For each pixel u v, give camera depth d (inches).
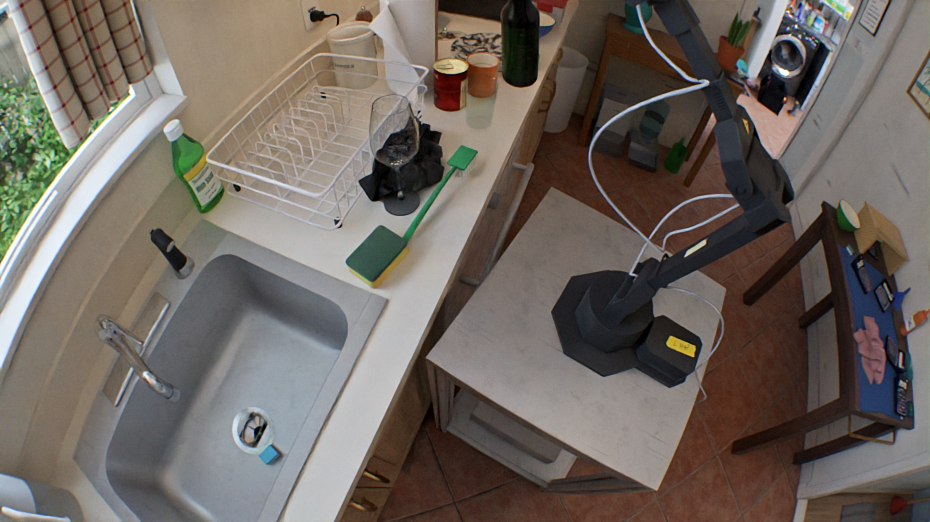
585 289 28.76
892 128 35.57
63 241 16.40
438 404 38.38
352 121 35.08
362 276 24.99
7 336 12.04
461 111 36.00
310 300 26.77
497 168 31.87
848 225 36.53
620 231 32.27
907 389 23.30
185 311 24.90
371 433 20.66
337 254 27.07
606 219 32.92
